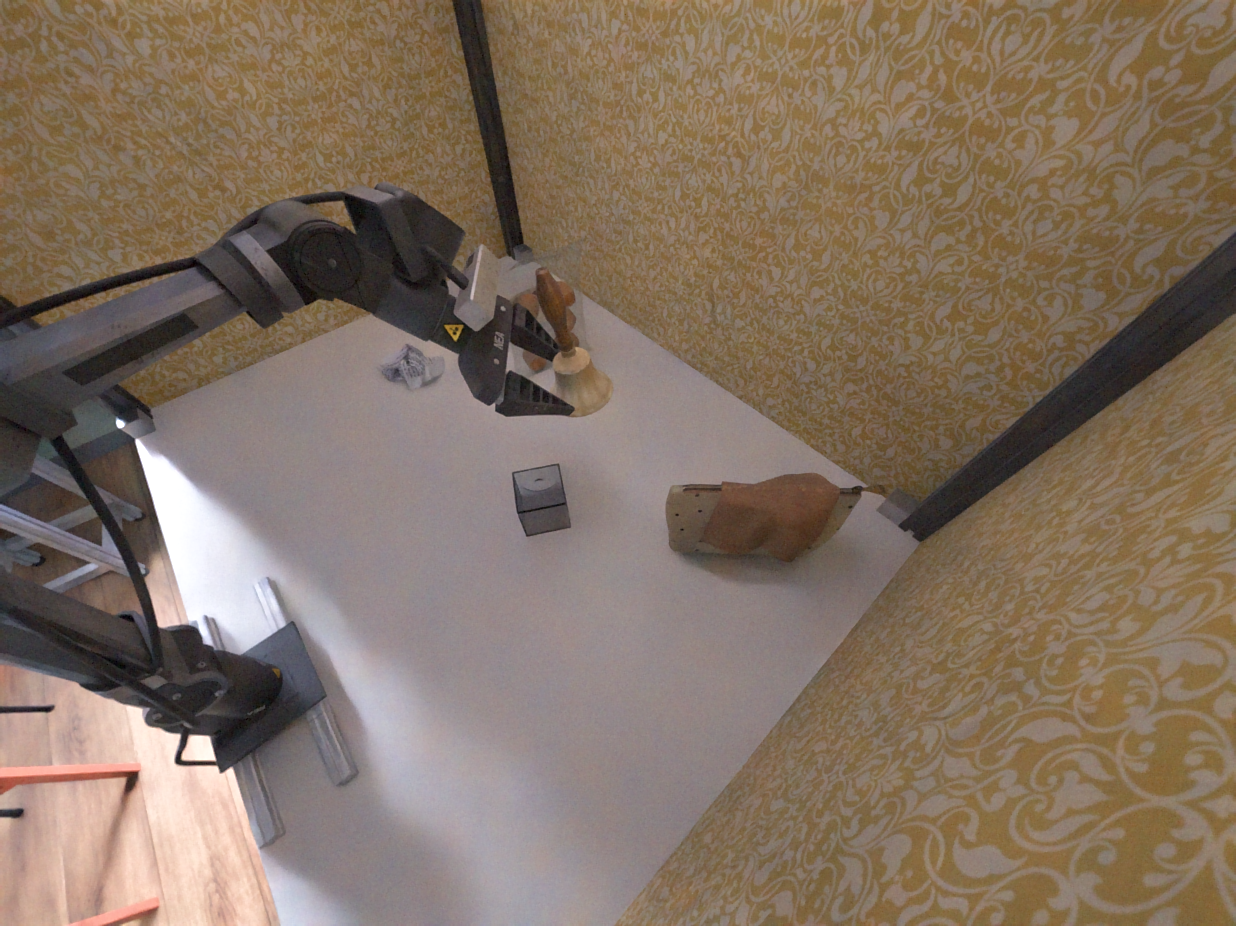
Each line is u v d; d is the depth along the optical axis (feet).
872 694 1.118
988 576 1.084
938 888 0.486
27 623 0.922
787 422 2.588
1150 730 0.422
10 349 0.792
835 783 0.900
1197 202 1.080
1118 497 0.840
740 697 1.795
